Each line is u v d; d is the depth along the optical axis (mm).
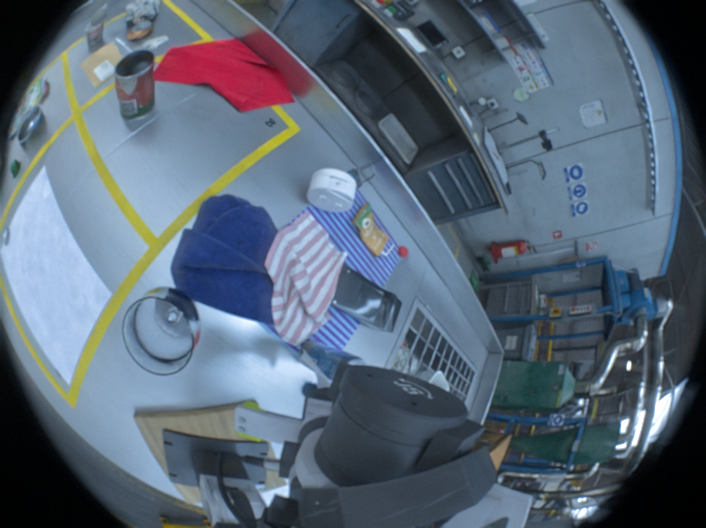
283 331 334
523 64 1032
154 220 248
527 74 1074
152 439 145
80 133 140
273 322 336
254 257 321
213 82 314
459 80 1456
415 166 1892
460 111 1207
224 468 168
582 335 1637
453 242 2626
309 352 325
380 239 507
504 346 2084
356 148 485
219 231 279
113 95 179
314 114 463
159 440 153
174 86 268
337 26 1063
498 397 1608
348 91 1655
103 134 179
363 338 451
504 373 1760
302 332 353
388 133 1869
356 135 459
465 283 634
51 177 100
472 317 748
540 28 623
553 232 1898
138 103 197
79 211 155
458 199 1749
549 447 857
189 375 238
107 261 188
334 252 436
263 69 397
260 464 93
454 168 1569
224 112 336
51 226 107
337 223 458
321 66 1516
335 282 395
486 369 844
